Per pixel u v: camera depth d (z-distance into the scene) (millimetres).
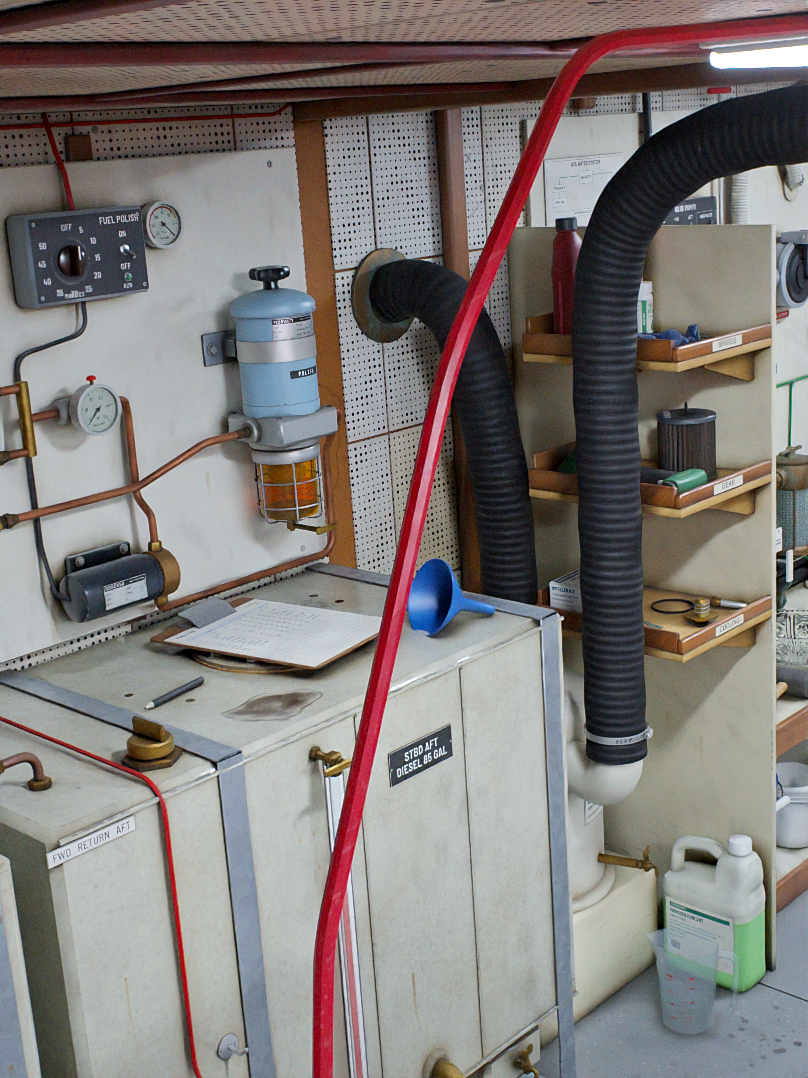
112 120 2178
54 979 1715
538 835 2325
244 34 916
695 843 2824
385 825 2055
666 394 2714
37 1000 1758
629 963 2841
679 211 3205
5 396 2089
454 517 2886
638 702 2464
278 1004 1946
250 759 1845
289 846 1922
